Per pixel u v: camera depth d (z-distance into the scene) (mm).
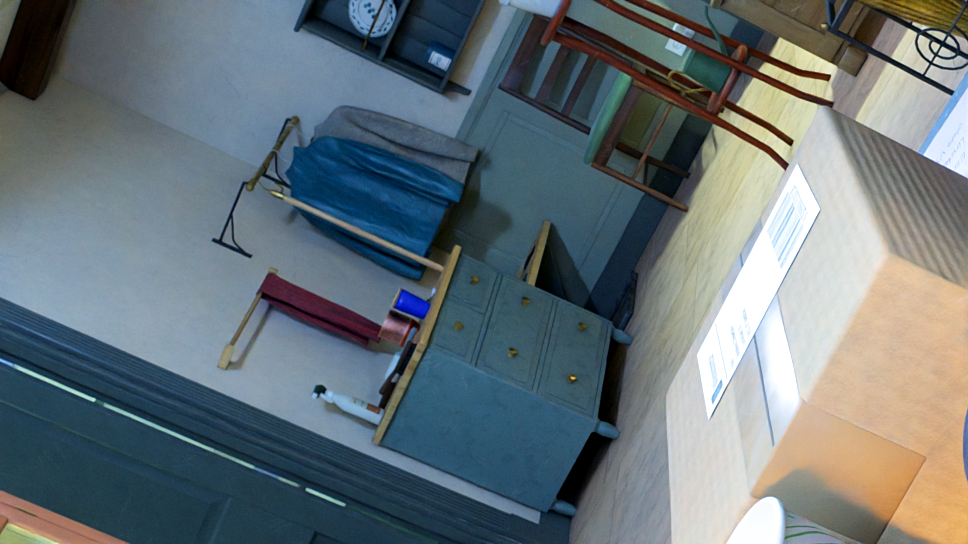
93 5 6919
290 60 7130
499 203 7543
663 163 7365
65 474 5736
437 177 6993
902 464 712
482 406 6138
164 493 5821
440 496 6099
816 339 714
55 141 6625
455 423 6160
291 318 6544
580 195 7564
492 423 6175
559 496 6522
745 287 884
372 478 5983
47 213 6207
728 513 723
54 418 5646
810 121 5562
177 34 7020
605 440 6496
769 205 922
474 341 6215
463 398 6114
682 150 7493
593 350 6628
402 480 6053
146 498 5818
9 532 4487
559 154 7462
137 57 7047
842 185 790
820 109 910
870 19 5404
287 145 7309
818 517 715
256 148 7300
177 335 6054
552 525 6342
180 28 7010
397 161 6946
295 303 6460
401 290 6370
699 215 6742
